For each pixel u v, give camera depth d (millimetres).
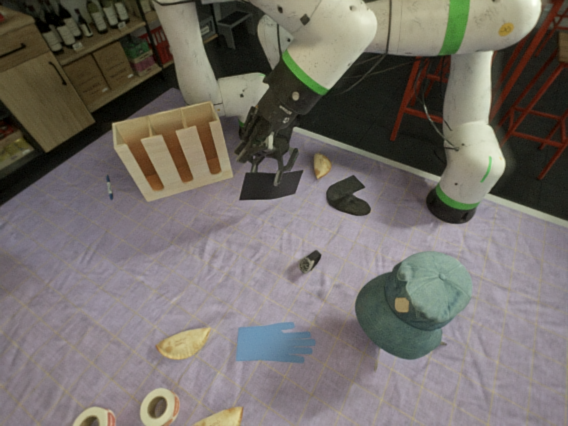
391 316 640
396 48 626
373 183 1102
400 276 628
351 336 784
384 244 947
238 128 1311
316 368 741
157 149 930
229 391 715
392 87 2750
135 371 745
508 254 917
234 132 1295
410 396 701
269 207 1045
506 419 671
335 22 453
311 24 453
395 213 1018
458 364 739
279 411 689
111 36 2325
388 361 747
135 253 947
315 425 672
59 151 2298
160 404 702
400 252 929
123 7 2380
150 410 674
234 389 717
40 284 890
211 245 958
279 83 533
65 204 1073
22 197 1097
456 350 758
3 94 1826
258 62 3077
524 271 882
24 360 766
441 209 980
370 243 950
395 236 964
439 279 611
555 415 674
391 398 700
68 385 730
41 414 696
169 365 752
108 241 976
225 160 1063
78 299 860
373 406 691
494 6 542
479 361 742
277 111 568
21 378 741
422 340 626
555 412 677
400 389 710
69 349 779
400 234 968
